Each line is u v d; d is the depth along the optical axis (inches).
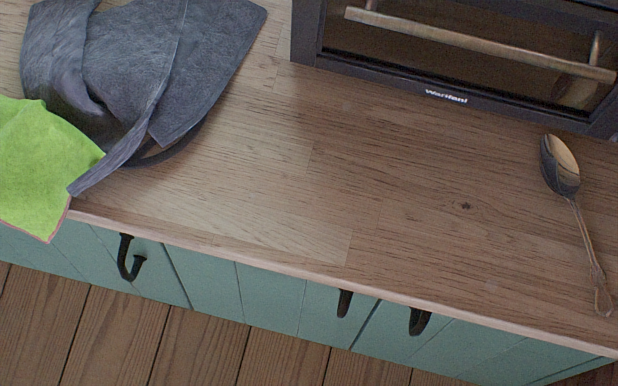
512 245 39.53
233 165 40.03
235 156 40.15
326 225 39.44
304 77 41.32
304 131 40.60
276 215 39.48
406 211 39.76
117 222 39.14
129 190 39.53
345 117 40.86
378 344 61.68
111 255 55.76
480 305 38.74
